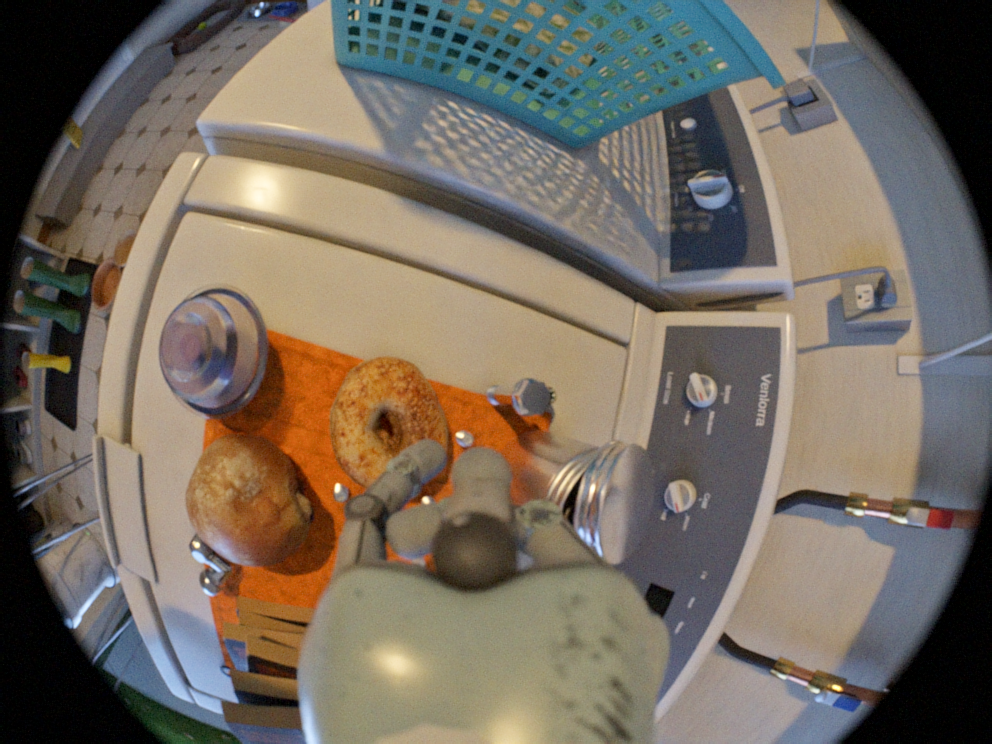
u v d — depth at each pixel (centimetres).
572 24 13.5
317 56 17.9
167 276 14.7
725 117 29.6
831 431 25.4
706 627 21.1
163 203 13.4
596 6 11.0
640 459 20.1
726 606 20.8
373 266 22.8
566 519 25.9
